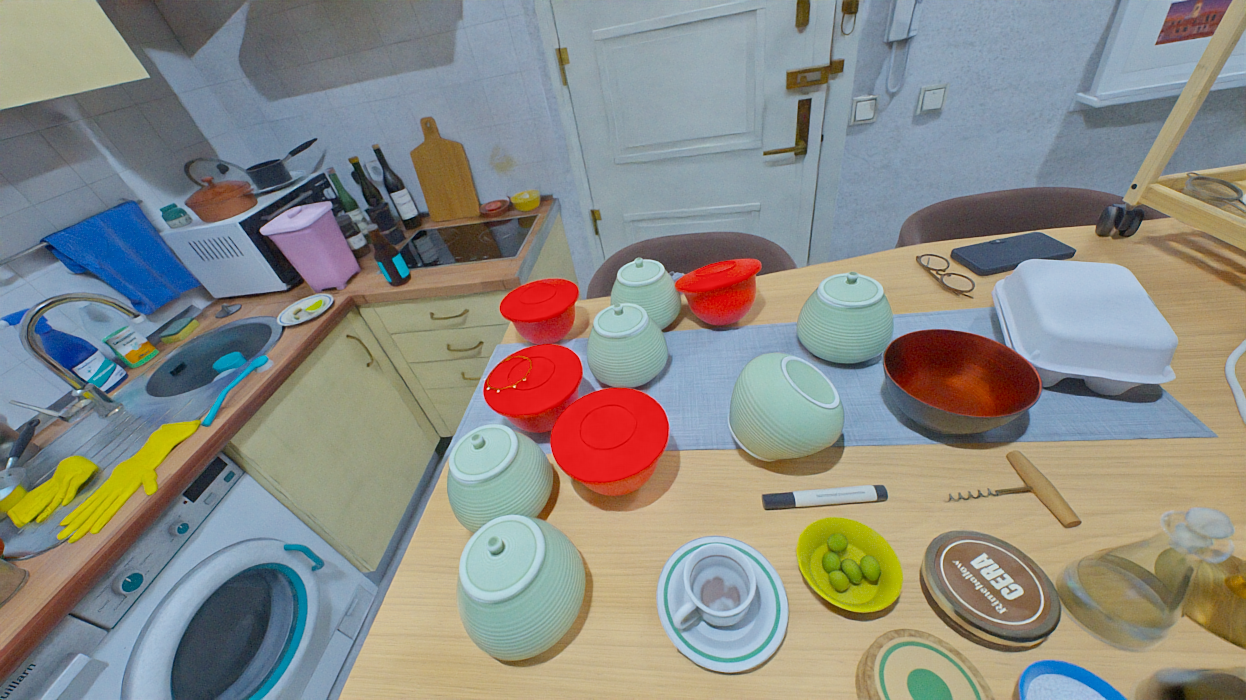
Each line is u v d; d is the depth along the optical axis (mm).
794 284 834
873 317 598
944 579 399
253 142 1820
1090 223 970
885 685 364
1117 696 324
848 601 421
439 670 447
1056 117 1482
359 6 1483
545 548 418
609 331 647
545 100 1610
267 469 1195
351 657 1485
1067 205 987
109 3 1418
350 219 1647
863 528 448
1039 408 547
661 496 550
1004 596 381
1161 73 1330
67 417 1106
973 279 754
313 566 1312
